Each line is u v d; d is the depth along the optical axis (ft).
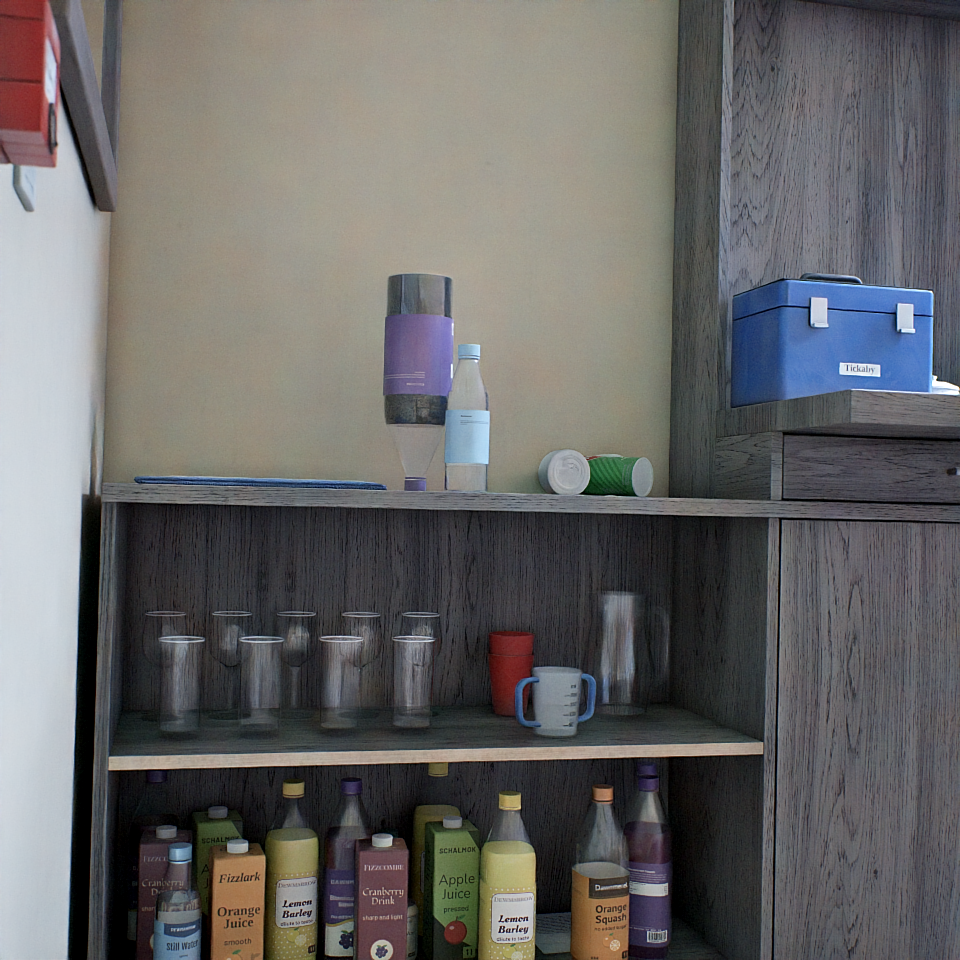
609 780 7.031
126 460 6.560
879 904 6.080
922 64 7.620
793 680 5.995
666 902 6.236
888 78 7.564
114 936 6.333
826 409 5.472
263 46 6.765
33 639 3.677
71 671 4.999
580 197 7.170
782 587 5.990
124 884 6.413
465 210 7.011
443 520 6.836
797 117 7.418
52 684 4.266
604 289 7.194
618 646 7.058
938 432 5.739
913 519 6.116
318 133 6.826
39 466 3.698
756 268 7.339
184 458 6.629
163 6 6.646
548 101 7.135
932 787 6.159
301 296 6.789
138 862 5.798
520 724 6.283
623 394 7.210
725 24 6.668
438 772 6.564
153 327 6.604
